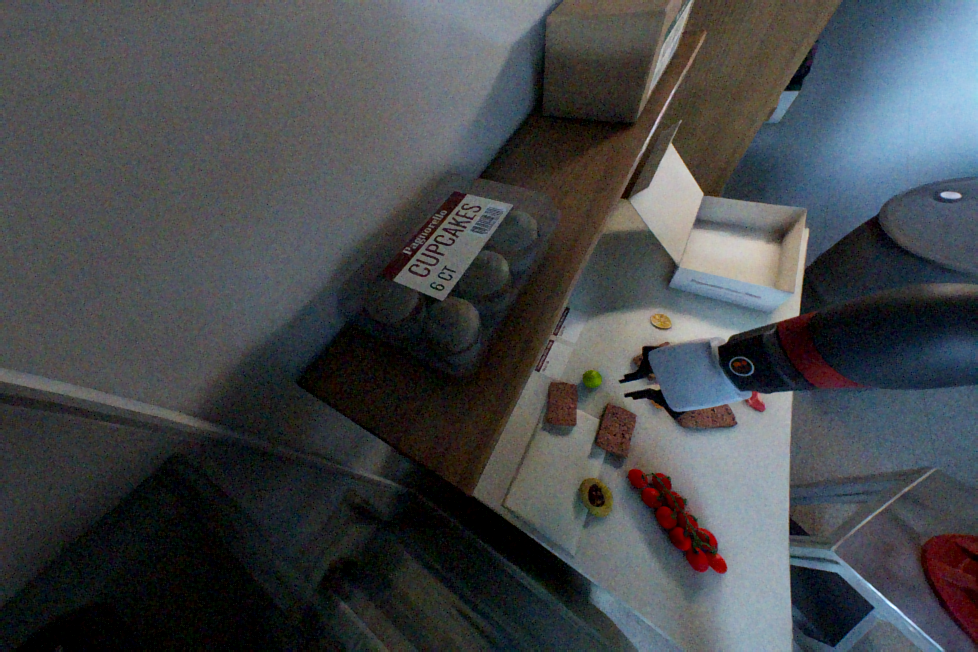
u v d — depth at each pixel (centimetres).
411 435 31.4
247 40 24.2
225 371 30.4
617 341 79.9
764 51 89.5
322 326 38.0
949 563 66.0
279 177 28.5
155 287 24.2
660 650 113.5
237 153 25.5
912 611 63.8
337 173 33.0
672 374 49.4
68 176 19.9
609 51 51.8
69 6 18.6
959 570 65.5
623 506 60.8
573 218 46.1
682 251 82.5
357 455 53.8
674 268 88.8
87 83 19.5
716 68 95.3
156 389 26.6
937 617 63.4
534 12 55.2
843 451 138.1
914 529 69.3
